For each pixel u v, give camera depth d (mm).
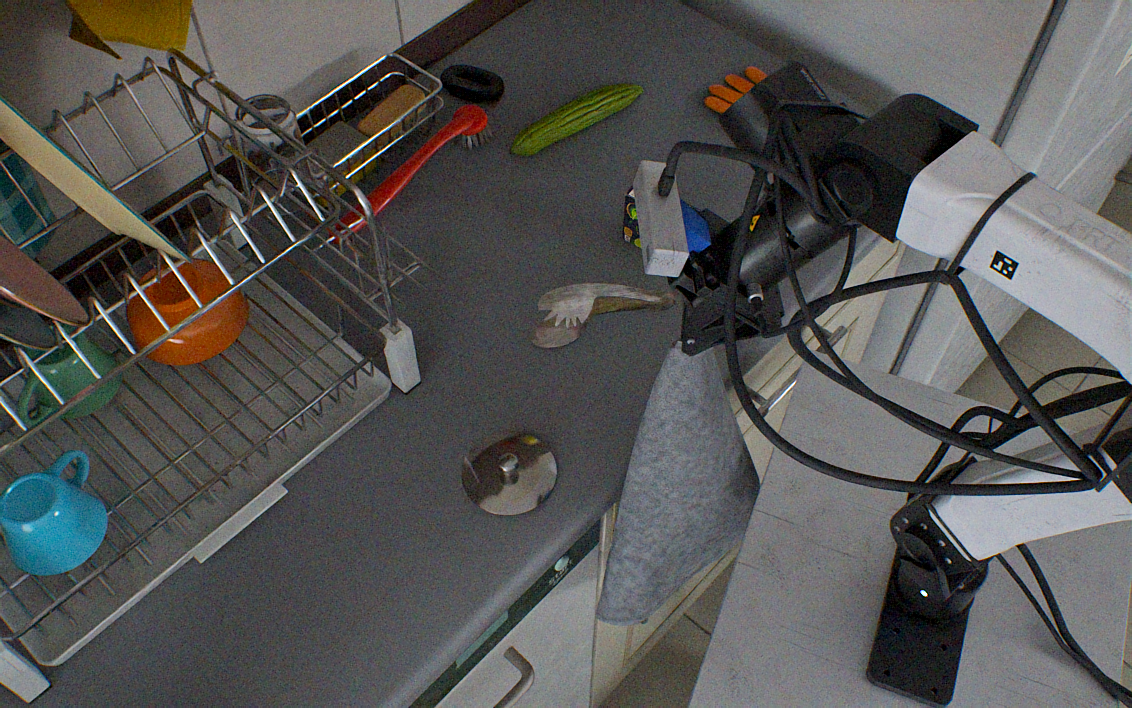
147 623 945
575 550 1109
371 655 930
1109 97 1388
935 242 657
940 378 1748
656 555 1031
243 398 1075
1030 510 741
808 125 712
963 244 637
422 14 1334
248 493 1014
